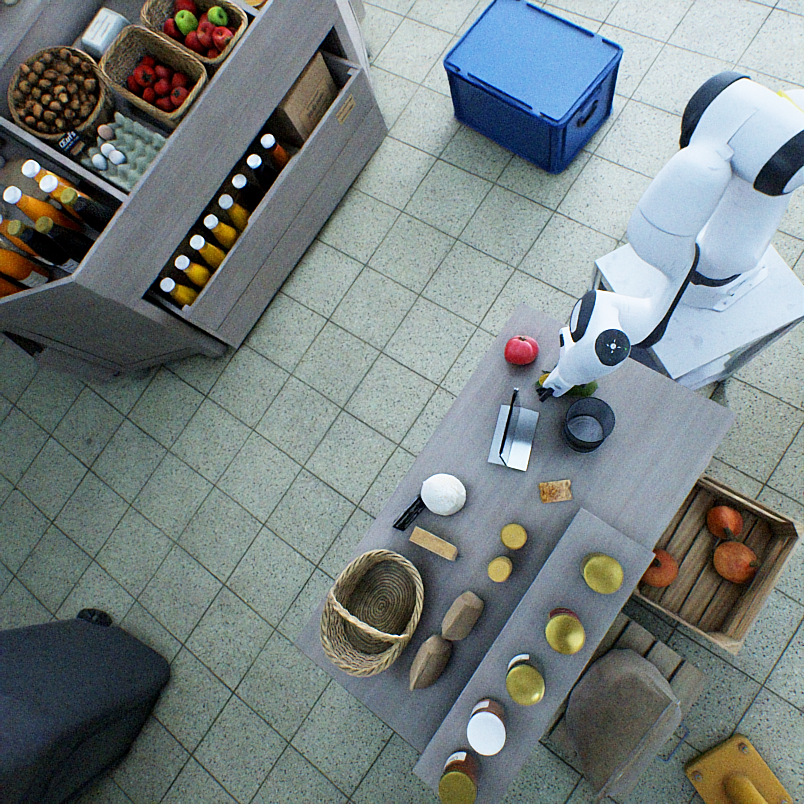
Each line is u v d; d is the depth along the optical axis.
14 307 1.820
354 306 2.452
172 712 2.256
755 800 1.587
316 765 2.085
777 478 1.932
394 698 1.352
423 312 2.370
